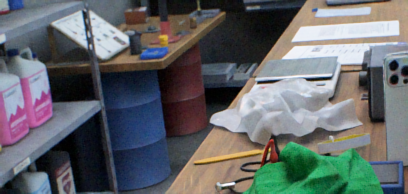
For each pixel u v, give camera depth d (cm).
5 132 270.0
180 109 449.4
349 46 181.0
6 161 255.1
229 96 535.0
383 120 122.8
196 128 458.3
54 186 310.3
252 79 159.4
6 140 271.0
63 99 358.9
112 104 360.1
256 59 528.9
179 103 448.1
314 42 191.9
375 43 181.6
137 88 361.3
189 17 452.1
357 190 85.8
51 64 354.0
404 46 130.6
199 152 116.4
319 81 142.6
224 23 523.3
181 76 443.9
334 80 143.2
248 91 149.9
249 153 112.5
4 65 278.2
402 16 216.8
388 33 193.8
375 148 110.7
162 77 442.3
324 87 138.0
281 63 155.1
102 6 442.0
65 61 360.3
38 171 308.3
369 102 121.6
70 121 296.6
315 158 85.2
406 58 97.4
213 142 120.5
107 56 350.7
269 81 146.3
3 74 270.9
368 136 106.7
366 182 86.3
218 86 497.8
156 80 373.7
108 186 378.3
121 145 366.9
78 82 406.4
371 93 120.9
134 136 366.8
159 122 377.3
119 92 358.3
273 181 88.7
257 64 530.0
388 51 128.0
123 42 379.1
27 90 286.6
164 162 383.9
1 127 269.2
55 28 345.7
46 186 301.0
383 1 247.7
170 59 353.8
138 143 368.6
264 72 148.7
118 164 370.5
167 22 383.6
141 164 372.2
